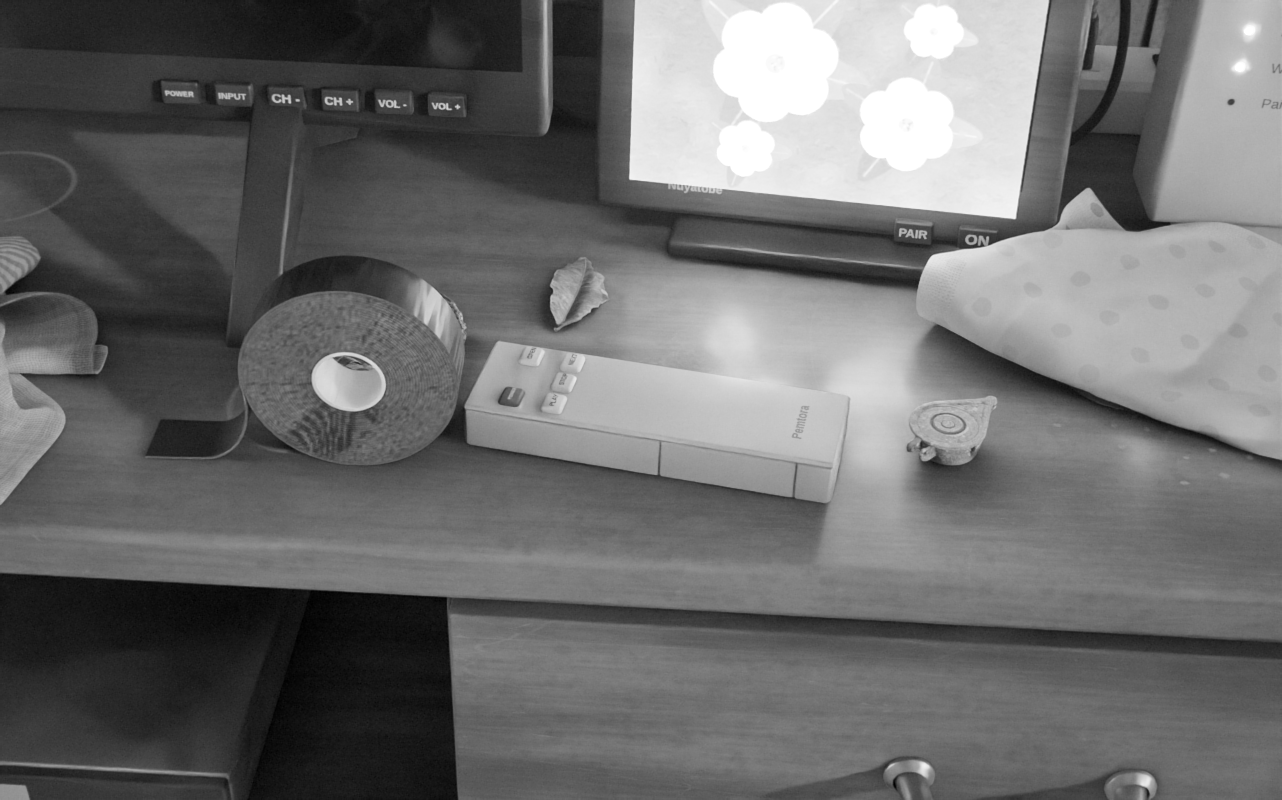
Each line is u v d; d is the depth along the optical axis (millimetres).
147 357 739
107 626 909
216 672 884
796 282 802
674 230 821
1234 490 687
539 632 662
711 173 802
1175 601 641
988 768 696
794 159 791
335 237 822
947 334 771
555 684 679
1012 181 778
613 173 824
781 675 670
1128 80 915
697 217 831
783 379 739
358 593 1004
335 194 855
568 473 683
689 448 670
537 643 666
